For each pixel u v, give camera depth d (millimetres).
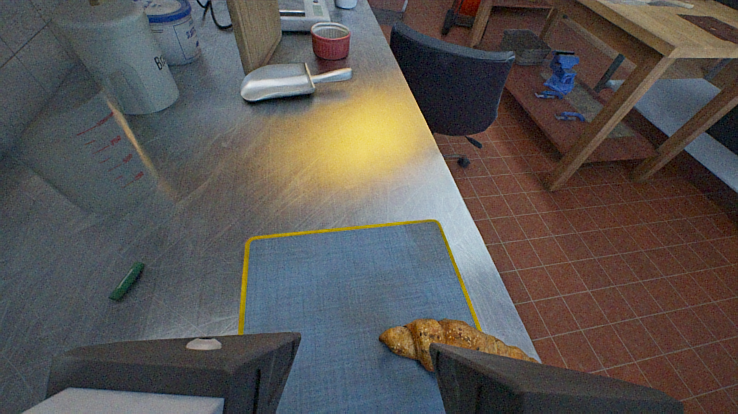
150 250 359
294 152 488
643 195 1846
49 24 525
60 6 415
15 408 258
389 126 556
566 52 2090
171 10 558
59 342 292
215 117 522
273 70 579
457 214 442
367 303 343
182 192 416
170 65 605
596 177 1907
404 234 407
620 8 1299
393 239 400
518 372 56
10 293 314
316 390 286
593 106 2018
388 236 402
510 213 1646
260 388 61
